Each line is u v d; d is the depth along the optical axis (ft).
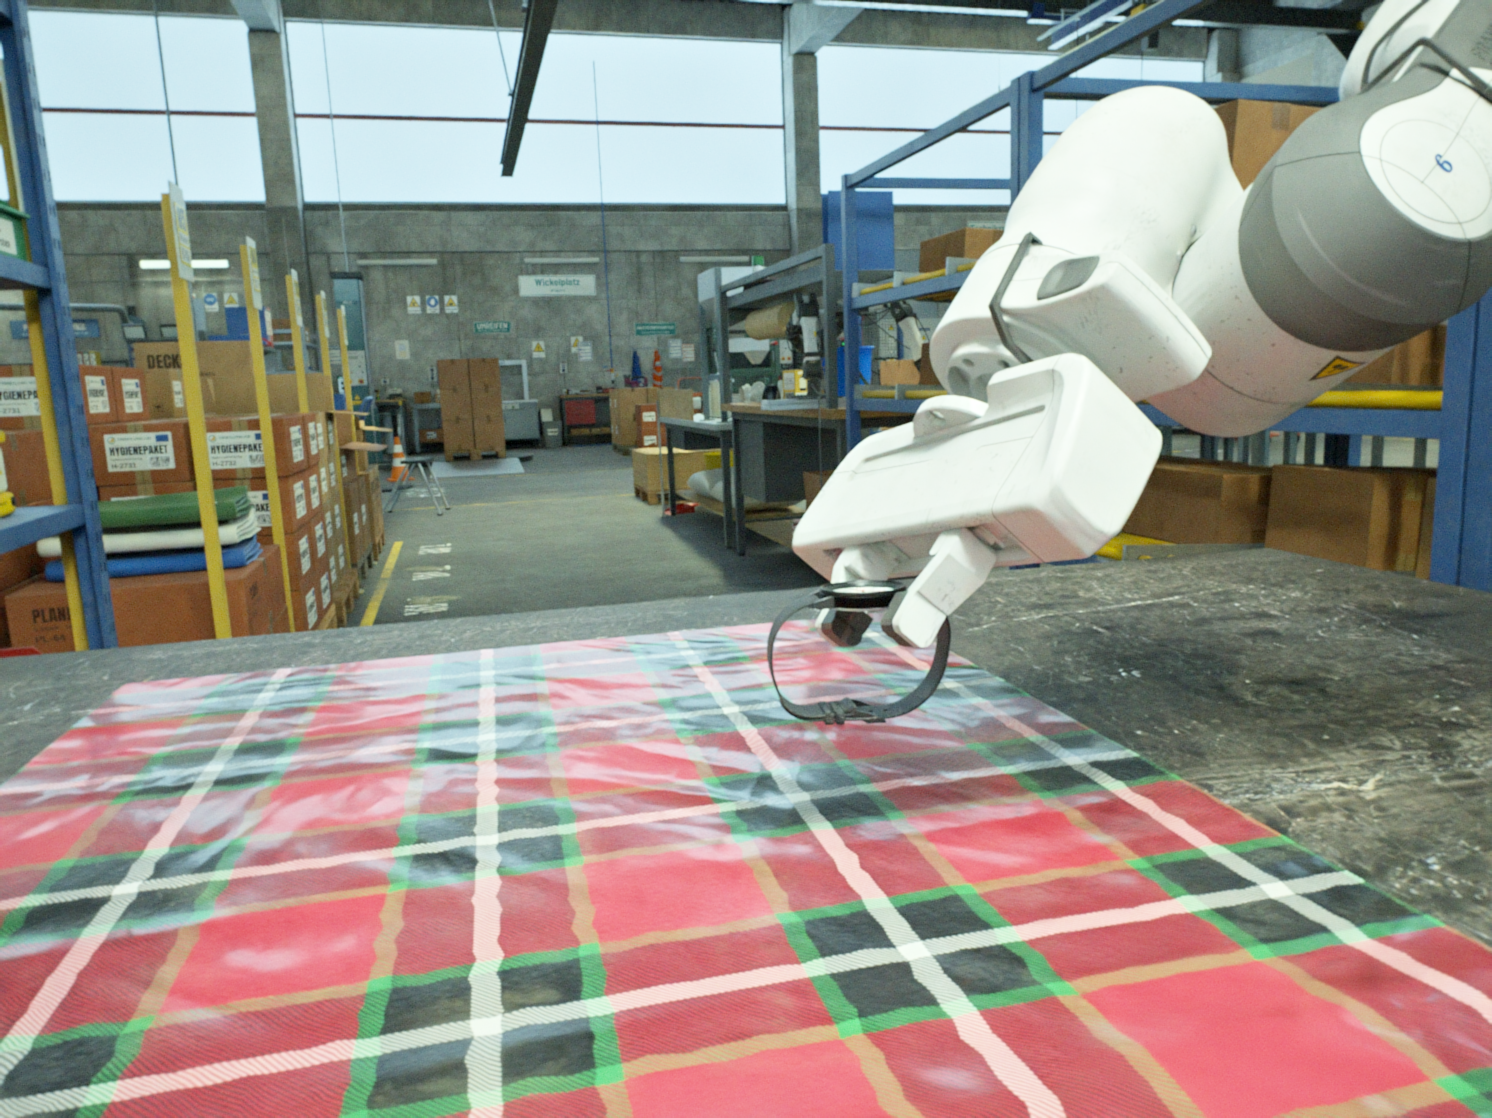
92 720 2.196
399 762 1.876
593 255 60.419
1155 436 1.358
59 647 8.934
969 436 1.529
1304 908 1.259
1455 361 5.251
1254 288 1.487
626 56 59.611
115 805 1.727
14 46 5.125
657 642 2.669
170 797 1.753
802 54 60.458
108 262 54.188
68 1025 1.120
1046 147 67.042
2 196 52.880
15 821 1.677
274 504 11.648
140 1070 1.039
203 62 54.273
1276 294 1.455
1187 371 1.438
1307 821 1.501
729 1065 1.012
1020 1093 0.945
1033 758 1.777
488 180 58.700
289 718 2.158
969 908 1.290
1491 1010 1.035
